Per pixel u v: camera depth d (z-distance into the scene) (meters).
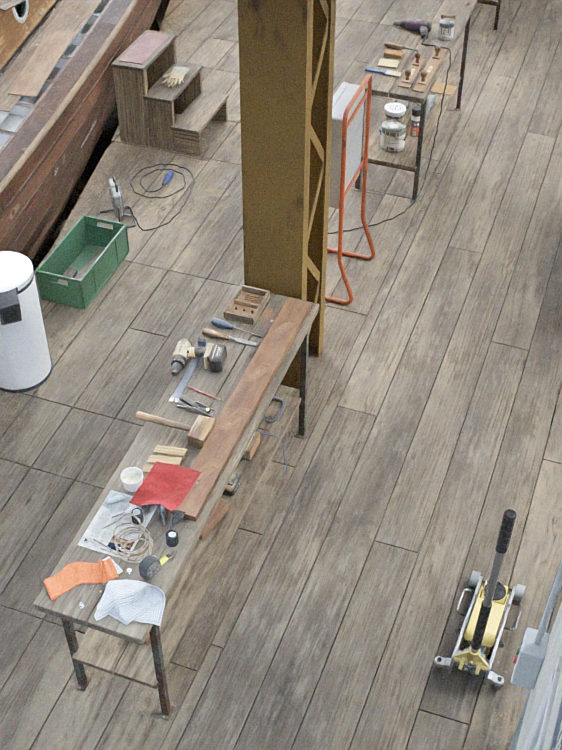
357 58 8.378
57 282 6.188
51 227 6.977
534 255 6.562
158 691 4.324
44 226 6.752
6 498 5.287
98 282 6.336
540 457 5.408
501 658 4.609
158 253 6.626
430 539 5.065
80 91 6.791
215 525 4.800
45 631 4.752
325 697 4.501
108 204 7.008
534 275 6.425
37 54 7.299
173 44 7.391
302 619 4.773
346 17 8.909
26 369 5.706
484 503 5.210
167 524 4.175
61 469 5.413
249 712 4.468
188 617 4.467
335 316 6.182
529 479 5.309
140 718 4.449
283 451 5.206
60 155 6.691
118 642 4.388
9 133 6.633
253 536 5.098
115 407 5.707
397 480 5.324
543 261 6.520
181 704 4.496
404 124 6.847
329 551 5.029
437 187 7.108
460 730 4.378
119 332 6.121
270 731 4.397
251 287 5.099
